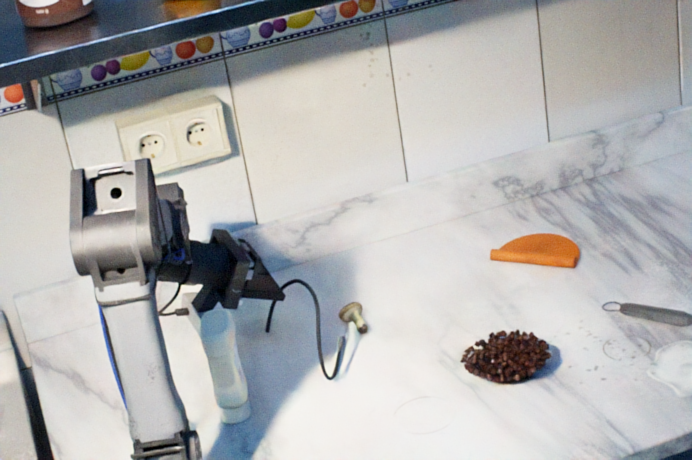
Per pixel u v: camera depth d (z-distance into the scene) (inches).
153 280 55.68
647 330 70.24
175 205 67.56
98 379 74.08
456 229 83.75
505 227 83.02
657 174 86.44
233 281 67.71
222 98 78.03
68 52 61.45
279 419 68.03
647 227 80.28
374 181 83.48
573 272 76.82
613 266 76.75
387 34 79.90
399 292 77.78
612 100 86.84
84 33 62.91
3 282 78.10
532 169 85.41
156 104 76.86
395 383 69.40
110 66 75.05
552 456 61.97
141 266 54.31
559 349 69.91
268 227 80.93
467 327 73.24
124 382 56.56
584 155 86.29
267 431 67.24
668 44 86.55
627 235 79.77
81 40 61.97
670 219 80.75
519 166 85.00
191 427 68.55
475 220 84.46
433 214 84.33
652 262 76.48
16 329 79.57
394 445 64.61
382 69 80.61
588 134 86.00
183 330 77.56
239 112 78.73
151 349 55.92
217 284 68.74
